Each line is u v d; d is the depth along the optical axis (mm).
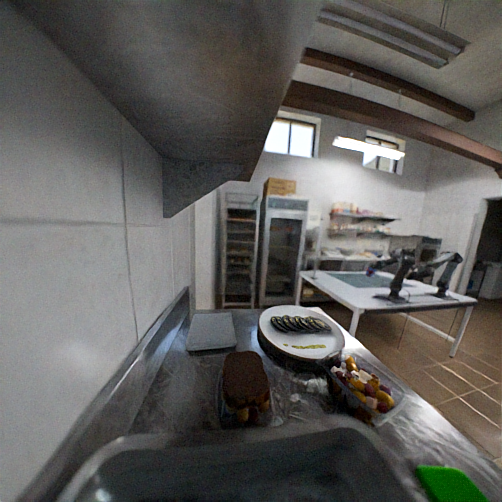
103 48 115
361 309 1072
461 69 1563
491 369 1192
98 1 85
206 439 146
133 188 254
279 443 151
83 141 154
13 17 86
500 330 1794
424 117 2445
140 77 147
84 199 164
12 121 92
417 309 1109
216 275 2117
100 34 104
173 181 362
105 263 200
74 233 153
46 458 113
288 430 157
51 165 125
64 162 136
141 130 244
